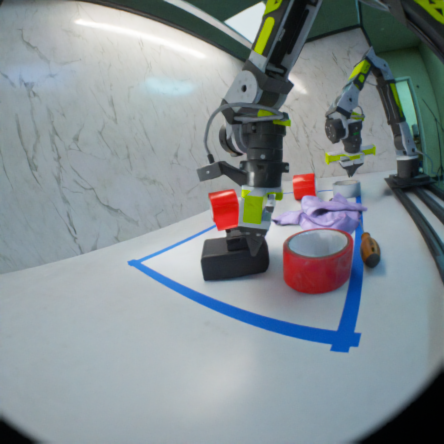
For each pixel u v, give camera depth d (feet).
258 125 0.867
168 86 2.374
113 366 0.374
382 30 5.145
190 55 2.743
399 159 1.369
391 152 2.334
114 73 1.849
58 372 0.275
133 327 0.595
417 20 0.179
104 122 1.752
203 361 0.410
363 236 0.791
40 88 1.294
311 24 0.637
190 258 1.239
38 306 0.634
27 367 0.229
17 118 1.149
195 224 2.050
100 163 1.695
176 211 2.264
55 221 1.334
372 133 2.574
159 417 0.190
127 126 1.931
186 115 2.545
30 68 1.202
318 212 1.402
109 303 0.763
